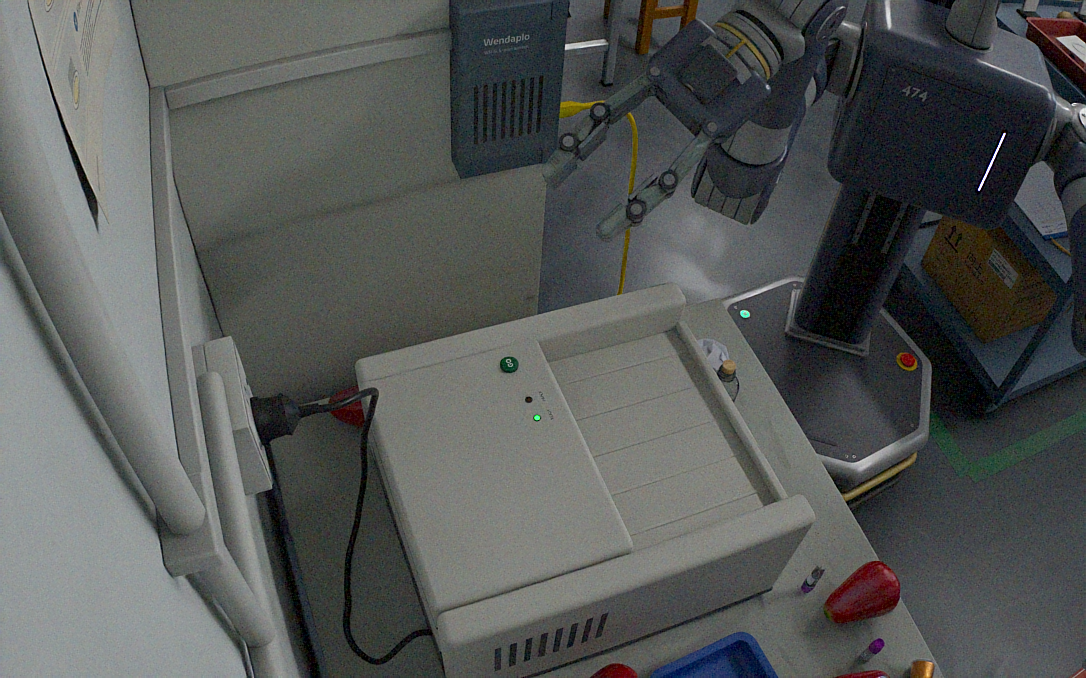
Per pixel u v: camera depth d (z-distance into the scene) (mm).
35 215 216
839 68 1140
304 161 813
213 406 575
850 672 856
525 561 731
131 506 325
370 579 895
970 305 1965
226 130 751
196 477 380
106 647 233
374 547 918
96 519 268
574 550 740
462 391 835
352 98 779
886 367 1741
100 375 271
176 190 780
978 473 1900
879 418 1660
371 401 744
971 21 1022
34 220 217
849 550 947
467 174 862
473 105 798
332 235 899
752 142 826
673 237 2309
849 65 1126
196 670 348
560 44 778
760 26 653
